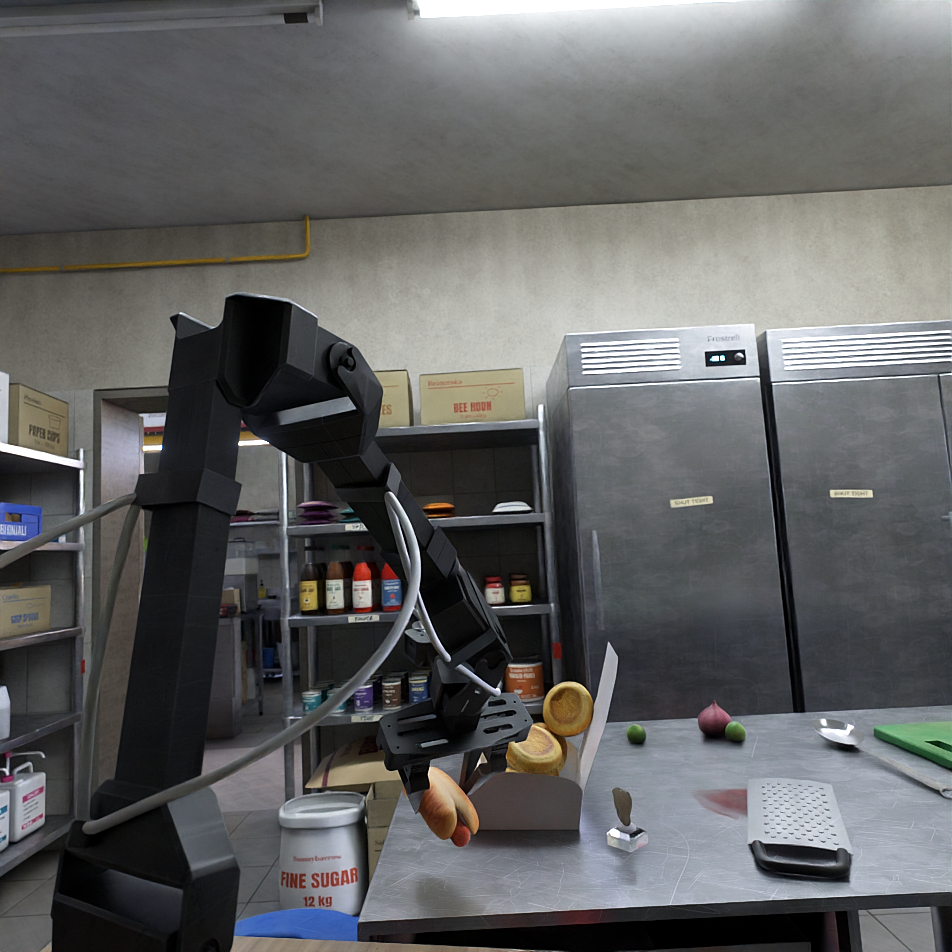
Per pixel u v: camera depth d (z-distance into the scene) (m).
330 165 2.977
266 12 2.095
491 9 2.086
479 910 0.646
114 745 3.298
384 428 2.808
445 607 0.529
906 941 2.078
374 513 0.512
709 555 2.458
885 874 0.675
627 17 2.239
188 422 0.379
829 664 2.434
